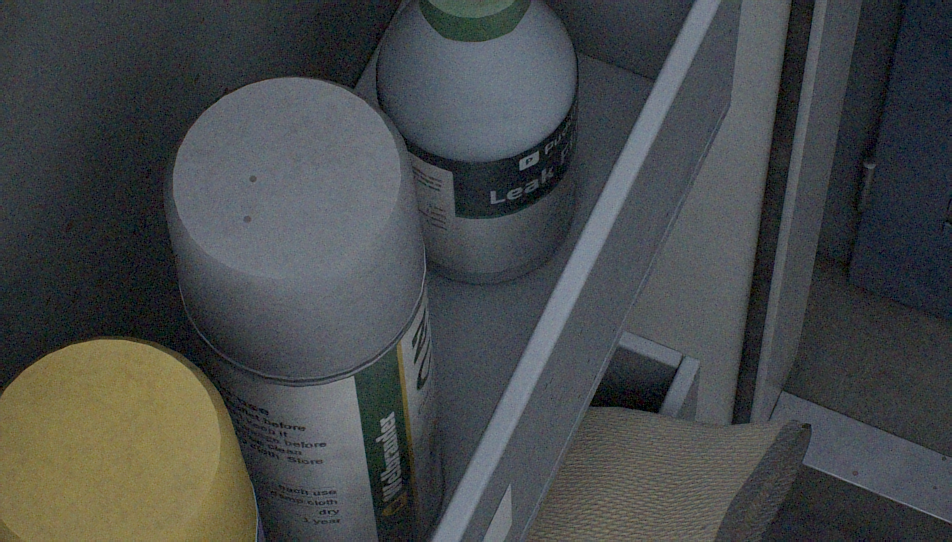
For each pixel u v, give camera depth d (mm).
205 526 656
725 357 1834
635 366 1136
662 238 910
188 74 780
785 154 1566
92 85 714
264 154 698
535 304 899
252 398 741
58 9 674
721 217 1674
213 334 719
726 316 1783
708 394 1894
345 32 908
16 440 663
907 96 1751
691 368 1119
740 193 1639
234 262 684
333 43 900
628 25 913
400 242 696
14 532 652
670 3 891
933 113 1754
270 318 694
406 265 709
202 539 659
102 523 652
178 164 697
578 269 803
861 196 1871
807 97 1516
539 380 791
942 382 1972
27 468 659
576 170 887
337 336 707
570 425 871
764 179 1612
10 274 708
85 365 671
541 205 866
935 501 1927
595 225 810
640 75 938
